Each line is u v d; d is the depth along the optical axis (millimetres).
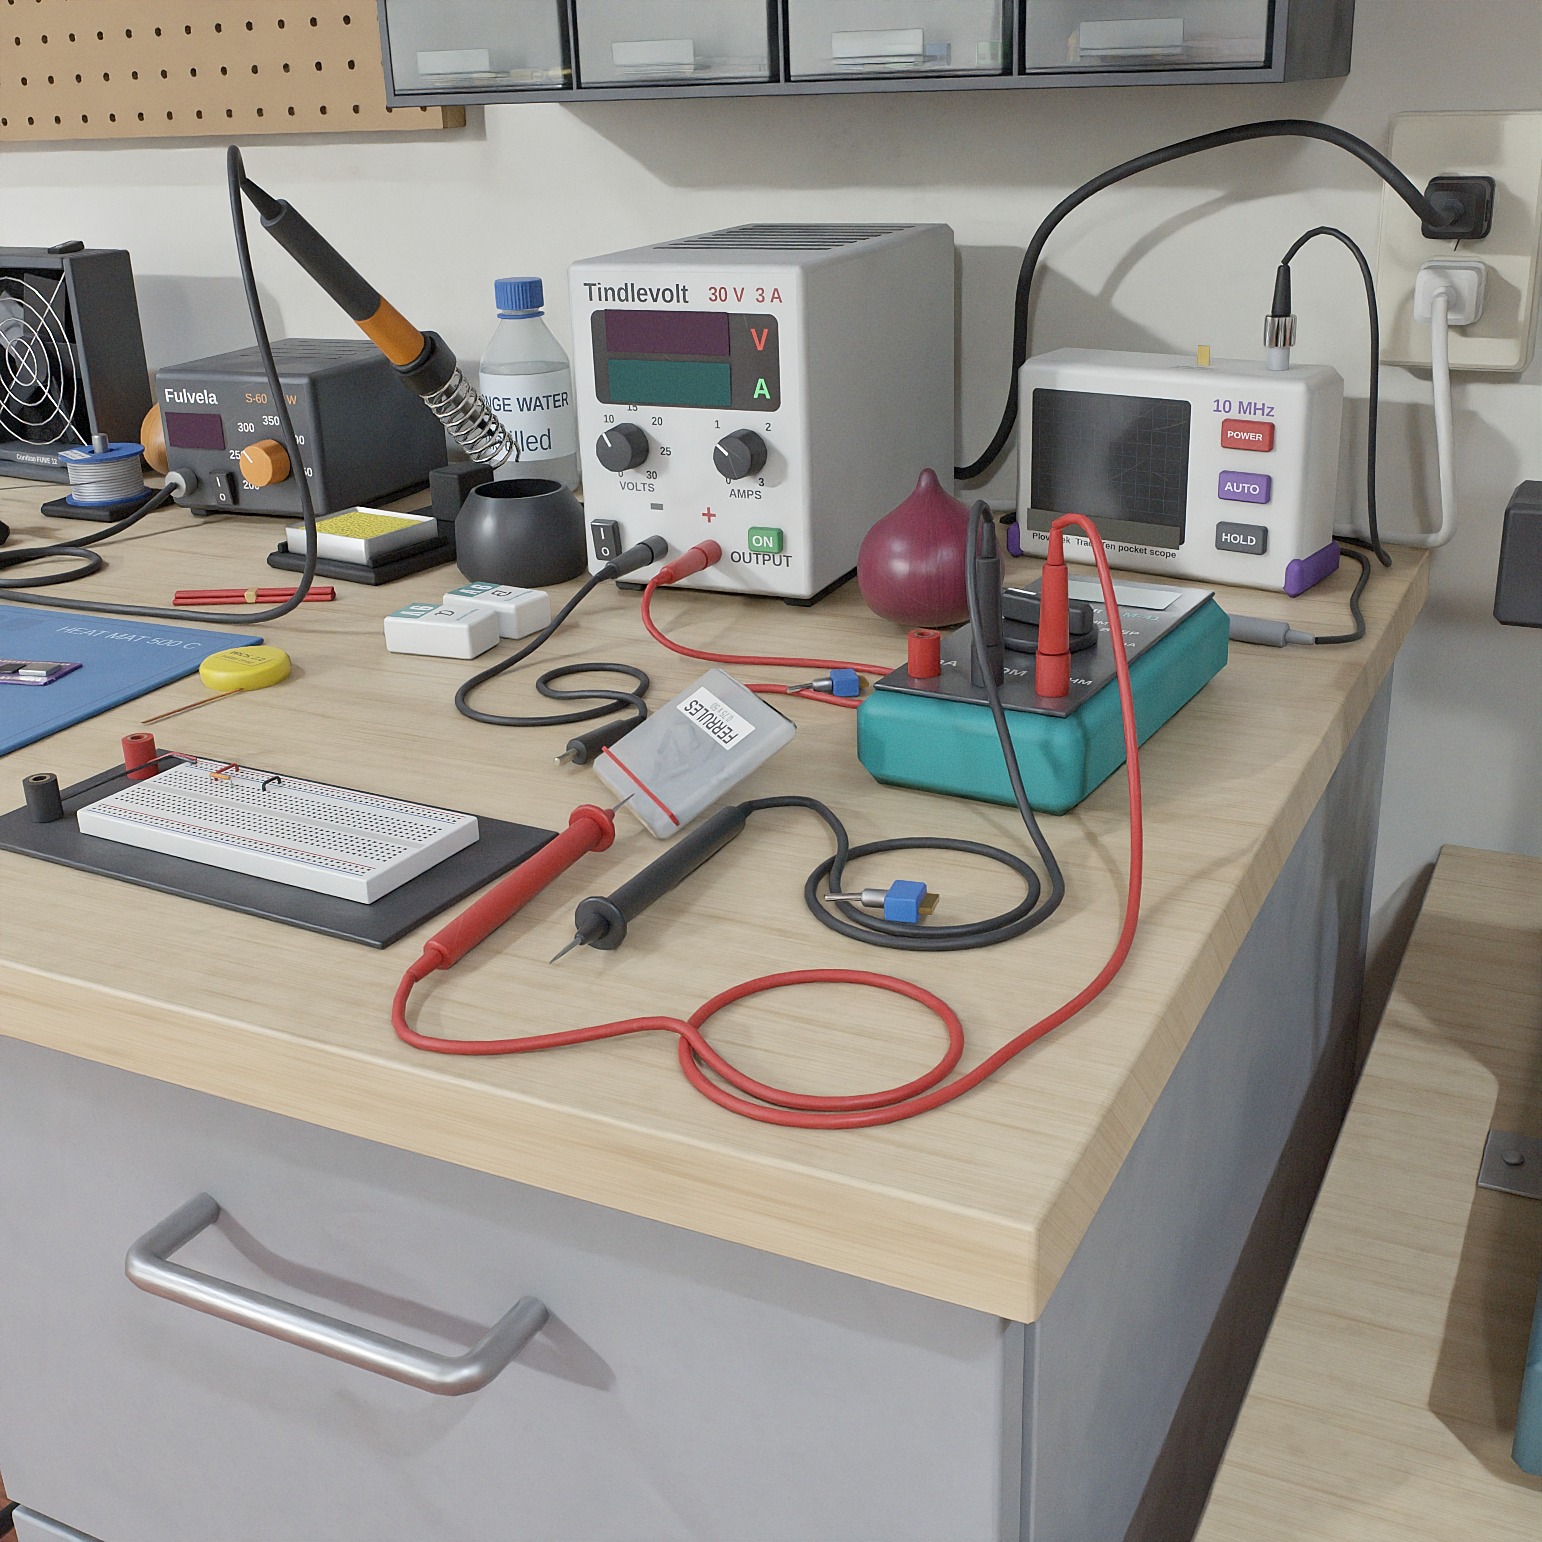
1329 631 779
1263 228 902
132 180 1220
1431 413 896
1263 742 658
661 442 824
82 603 878
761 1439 475
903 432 899
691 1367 477
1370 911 1000
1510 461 887
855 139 982
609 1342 488
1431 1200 658
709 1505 493
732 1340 467
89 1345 607
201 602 880
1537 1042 759
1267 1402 563
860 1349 448
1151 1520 620
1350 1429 551
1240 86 884
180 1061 505
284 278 1190
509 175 1087
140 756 651
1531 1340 517
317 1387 556
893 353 874
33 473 1174
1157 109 905
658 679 749
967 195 964
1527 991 800
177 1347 583
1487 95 836
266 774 631
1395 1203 658
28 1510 672
